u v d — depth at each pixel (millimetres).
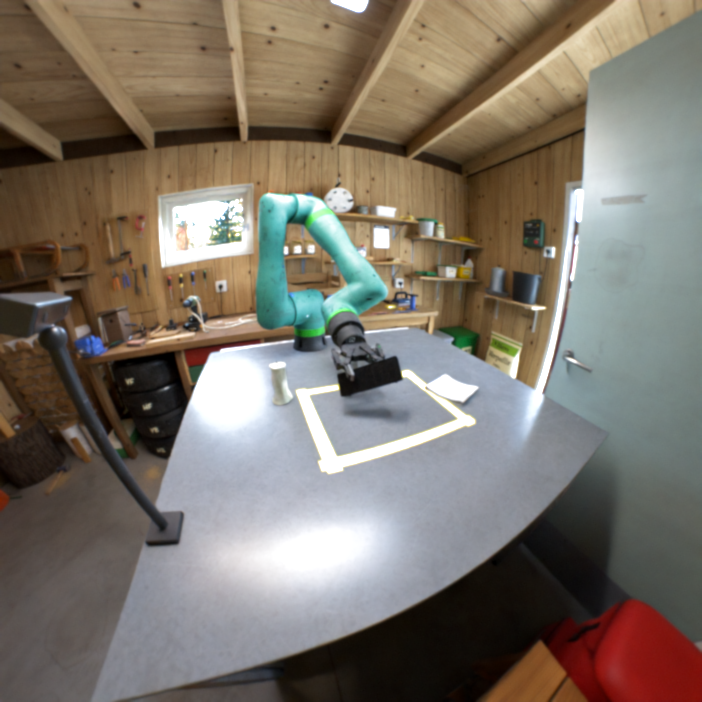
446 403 660
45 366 1032
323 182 1685
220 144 1277
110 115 794
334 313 729
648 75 239
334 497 383
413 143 1651
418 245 2179
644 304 397
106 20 387
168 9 424
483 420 570
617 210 408
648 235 354
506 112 1064
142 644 128
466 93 973
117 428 1175
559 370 705
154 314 1567
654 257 353
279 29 596
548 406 587
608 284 486
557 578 604
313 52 737
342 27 612
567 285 1507
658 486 359
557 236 1365
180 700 322
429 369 873
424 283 2349
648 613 238
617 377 489
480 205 2039
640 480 405
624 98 297
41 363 1012
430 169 1913
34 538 603
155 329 1495
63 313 166
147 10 405
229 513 326
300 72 862
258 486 394
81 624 410
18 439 796
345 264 780
